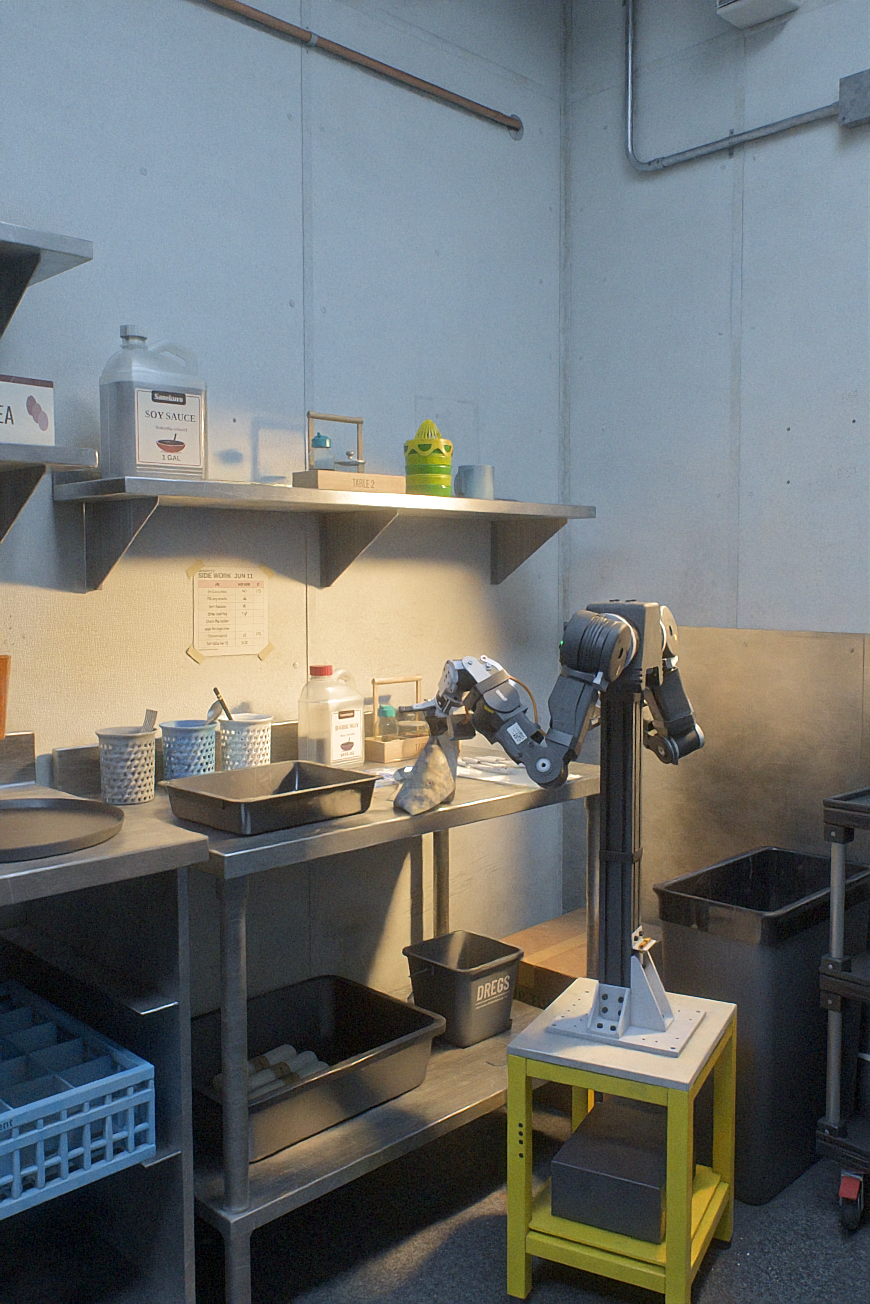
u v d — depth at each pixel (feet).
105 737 6.767
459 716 6.254
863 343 8.302
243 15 7.685
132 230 7.226
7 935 6.575
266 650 8.111
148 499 6.596
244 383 7.883
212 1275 6.705
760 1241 7.032
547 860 10.491
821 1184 7.684
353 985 7.975
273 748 8.065
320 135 8.254
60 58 6.837
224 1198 5.916
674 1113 5.898
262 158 7.904
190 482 6.563
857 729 8.465
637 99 9.625
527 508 8.681
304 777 7.063
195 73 7.498
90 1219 6.363
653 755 9.814
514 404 9.883
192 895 7.770
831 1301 6.450
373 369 8.716
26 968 6.808
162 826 5.658
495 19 9.498
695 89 9.215
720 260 9.124
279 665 8.207
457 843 9.621
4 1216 5.009
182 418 6.807
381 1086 7.022
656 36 9.459
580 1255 6.200
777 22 8.662
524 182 9.846
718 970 7.444
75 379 6.999
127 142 7.174
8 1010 6.618
